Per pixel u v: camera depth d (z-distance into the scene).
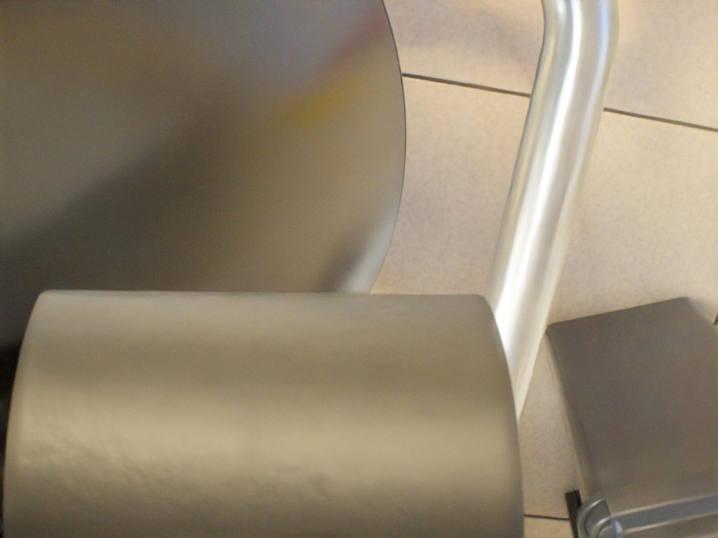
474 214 1.227
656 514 0.870
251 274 0.122
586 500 0.904
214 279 0.113
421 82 1.157
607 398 1.084
